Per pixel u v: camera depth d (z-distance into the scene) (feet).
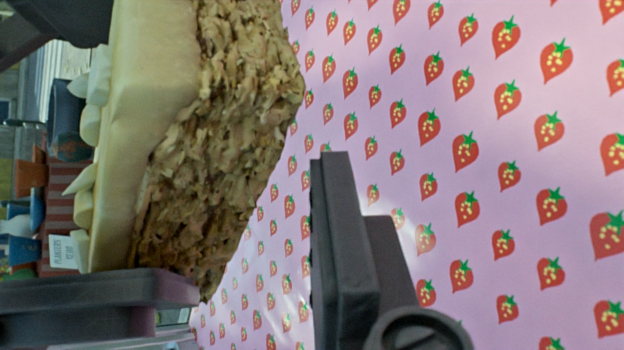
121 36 0.344
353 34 1.824
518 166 1.252
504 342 1.268
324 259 0.236
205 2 0.382
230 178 0.384
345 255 0.232
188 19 0.363
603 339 1.069
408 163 1.571
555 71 1.179
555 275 1.163
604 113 1.083
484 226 1.329
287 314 2.139
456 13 1.431
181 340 2.954
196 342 2.981
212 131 0.347
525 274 1.226
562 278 1.149
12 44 0.530
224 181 0.384
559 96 1.169
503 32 1.300
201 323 2.930
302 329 2.039
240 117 0.348
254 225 2.417
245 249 2.488
